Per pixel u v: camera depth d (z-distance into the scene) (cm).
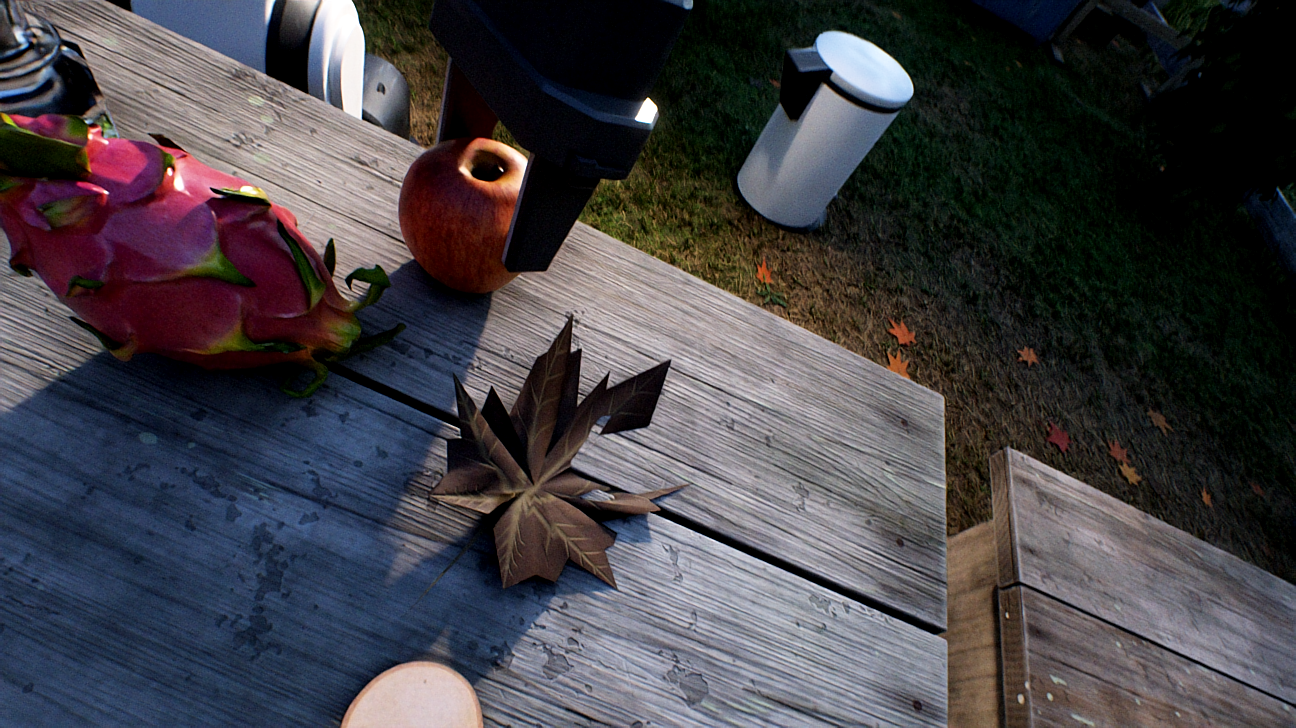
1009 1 324.8
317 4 51.4
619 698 22.7
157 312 19.3
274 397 24.7
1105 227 237.6
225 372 24.6
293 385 25.2
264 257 20.9
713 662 24.5
